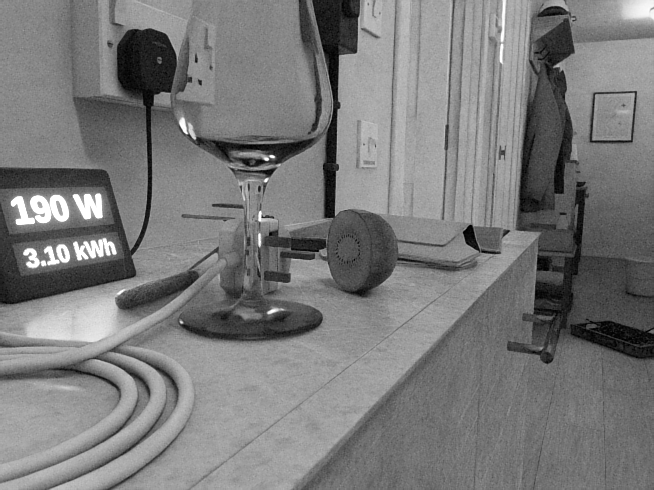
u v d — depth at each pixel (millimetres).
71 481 133
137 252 521
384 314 316
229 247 345
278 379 214
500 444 562
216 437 167
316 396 199
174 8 570
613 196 6135
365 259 353
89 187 386
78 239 367
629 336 3038
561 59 4026
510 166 3086
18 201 337
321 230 683
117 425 167
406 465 250
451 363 321
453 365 326
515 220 3120
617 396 2293
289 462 154
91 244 375
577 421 2051
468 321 359
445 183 2068
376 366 231
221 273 350
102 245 383
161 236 577
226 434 169
